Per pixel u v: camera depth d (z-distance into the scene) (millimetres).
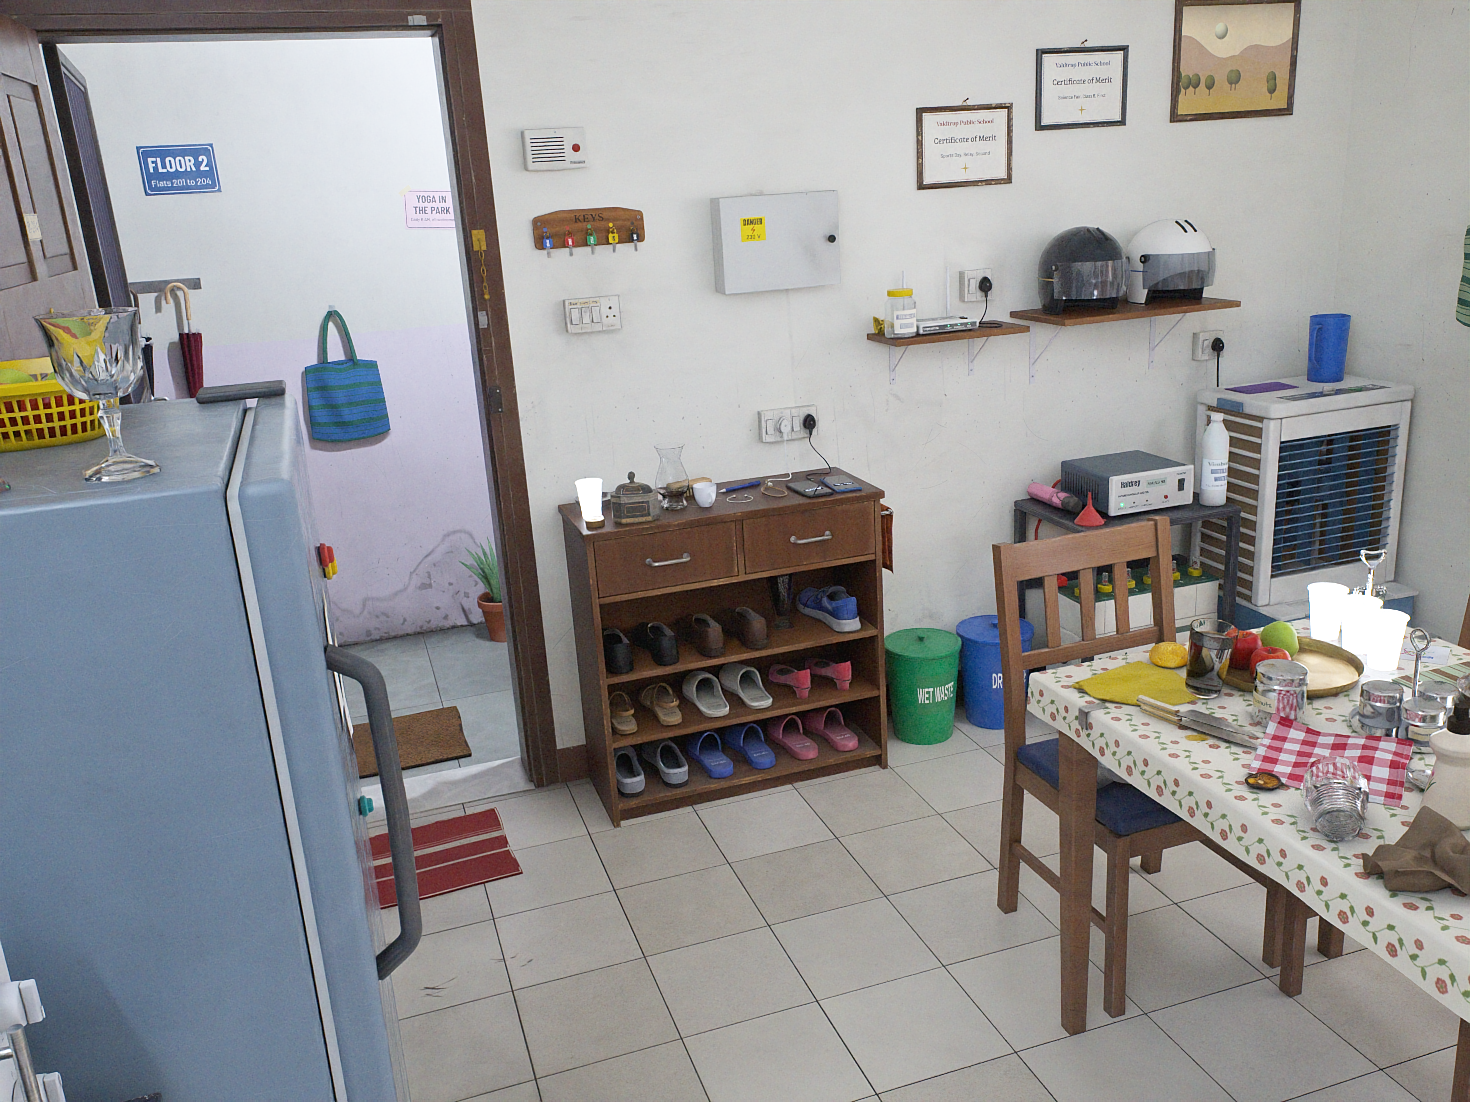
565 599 3529
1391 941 1579
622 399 3432
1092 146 3699
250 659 1215
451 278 4669
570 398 3384
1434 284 3759
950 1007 2603
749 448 3592
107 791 1202
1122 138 3724
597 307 3305
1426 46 3670
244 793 1245
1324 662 2302
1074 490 3778
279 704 1238
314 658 1234
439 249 4629
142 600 1167
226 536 1177
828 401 3635
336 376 4572
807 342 3566
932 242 3612
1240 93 3806
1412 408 3899
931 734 3755
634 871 3183
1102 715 2145
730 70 3297
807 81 3371
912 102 3483
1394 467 3874
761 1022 2592
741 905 3007
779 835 3311
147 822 1222
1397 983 2602
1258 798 1846
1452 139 3632
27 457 1339
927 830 3292
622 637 3406
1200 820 1910
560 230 3247
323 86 4366
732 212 3310
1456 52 3581
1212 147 3832
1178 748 2012
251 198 4383
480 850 3317
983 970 2715
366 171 4480
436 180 4564
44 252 2562
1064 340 3839
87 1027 1255
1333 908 1663
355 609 4874
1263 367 4110
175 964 1268
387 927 3010
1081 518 3589
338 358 4613
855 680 3642
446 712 4191
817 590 3694
